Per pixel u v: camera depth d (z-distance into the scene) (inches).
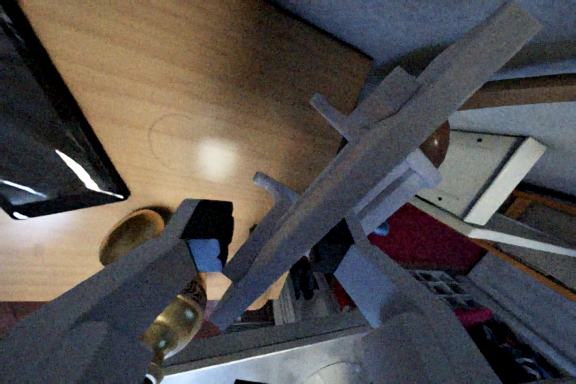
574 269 29.15
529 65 5.35
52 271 8.85
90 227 8.35
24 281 8.76
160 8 5.86
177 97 6.98
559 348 58.99
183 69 6.66
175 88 6.85
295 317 37.75
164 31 6.11
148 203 8.47
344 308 54.08
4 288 8.68
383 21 5.61
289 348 14.57
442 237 68.05
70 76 6.07
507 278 73.16
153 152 7.61
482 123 11.55
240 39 6.65
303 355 15.42
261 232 2.40
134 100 6.73
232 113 7.64
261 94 7.57
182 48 6.40
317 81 7.83
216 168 8.48
